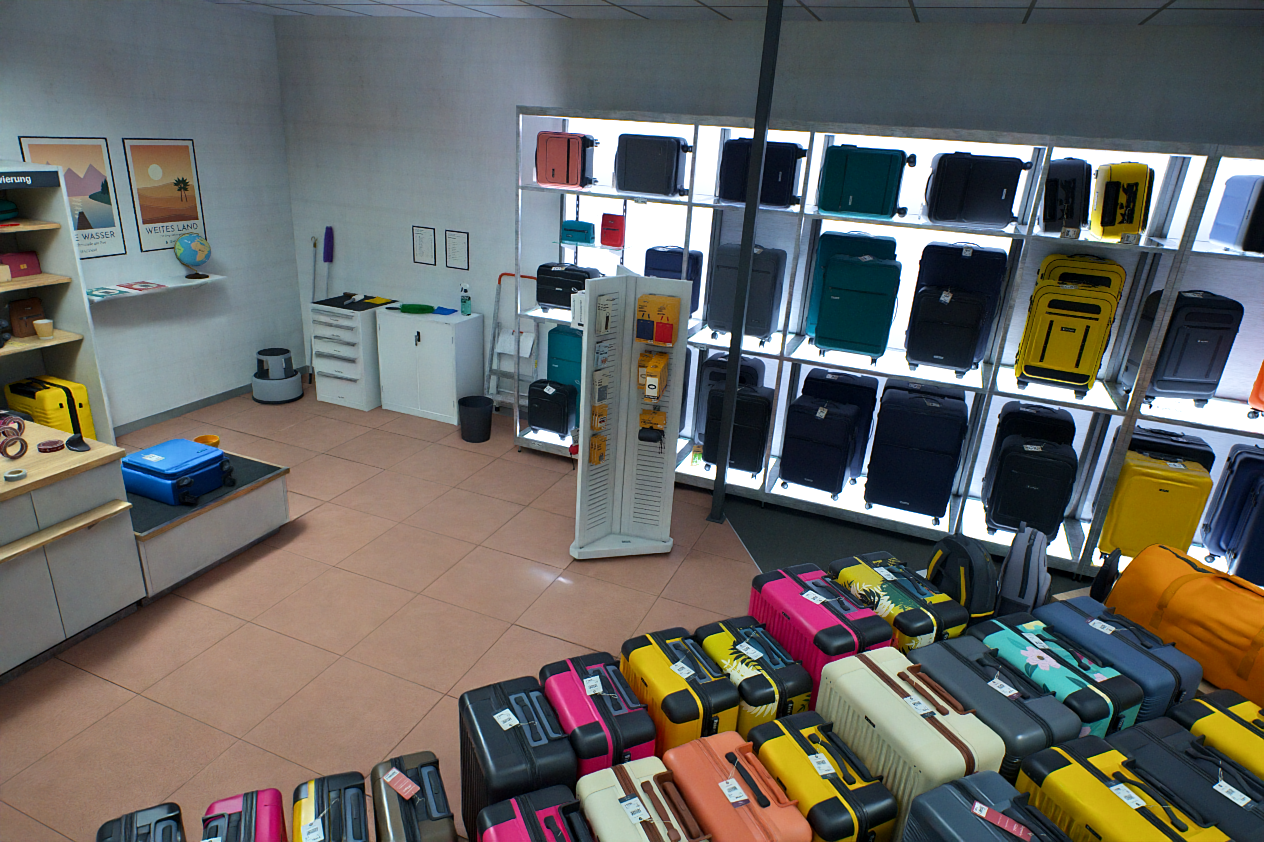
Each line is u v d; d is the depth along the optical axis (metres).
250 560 4.427
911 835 2.176
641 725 2.491
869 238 4.944
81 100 5.235
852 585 3.209
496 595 4.250
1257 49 4.165
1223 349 4.297
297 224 7.109
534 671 3.679
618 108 5.614
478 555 4.629
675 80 5.396
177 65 5.813
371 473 5.595
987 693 2.574
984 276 4.696
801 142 5.185
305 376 7.537
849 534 5.165
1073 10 4.037
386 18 6.106
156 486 4.045
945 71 4.754
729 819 2.166
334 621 3.945
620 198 5.074
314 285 7.132
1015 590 3.299
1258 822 2.153
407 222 6.634
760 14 4.828
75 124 5.229
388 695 3.466
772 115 5.222
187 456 4.184
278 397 6.756
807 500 5.257
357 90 6.415
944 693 2.559
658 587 4.423
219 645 3.716
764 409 5.228
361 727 3.276
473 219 6.373
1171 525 4.455
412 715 3.360
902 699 2.518
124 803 2.851
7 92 4.826
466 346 6.472
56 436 3.675
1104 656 2.836
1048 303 4.365
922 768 2.281
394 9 5.689
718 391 5.356
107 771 2.982
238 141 6.426
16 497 3.222
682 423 6.065
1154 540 4.515
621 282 4.186
